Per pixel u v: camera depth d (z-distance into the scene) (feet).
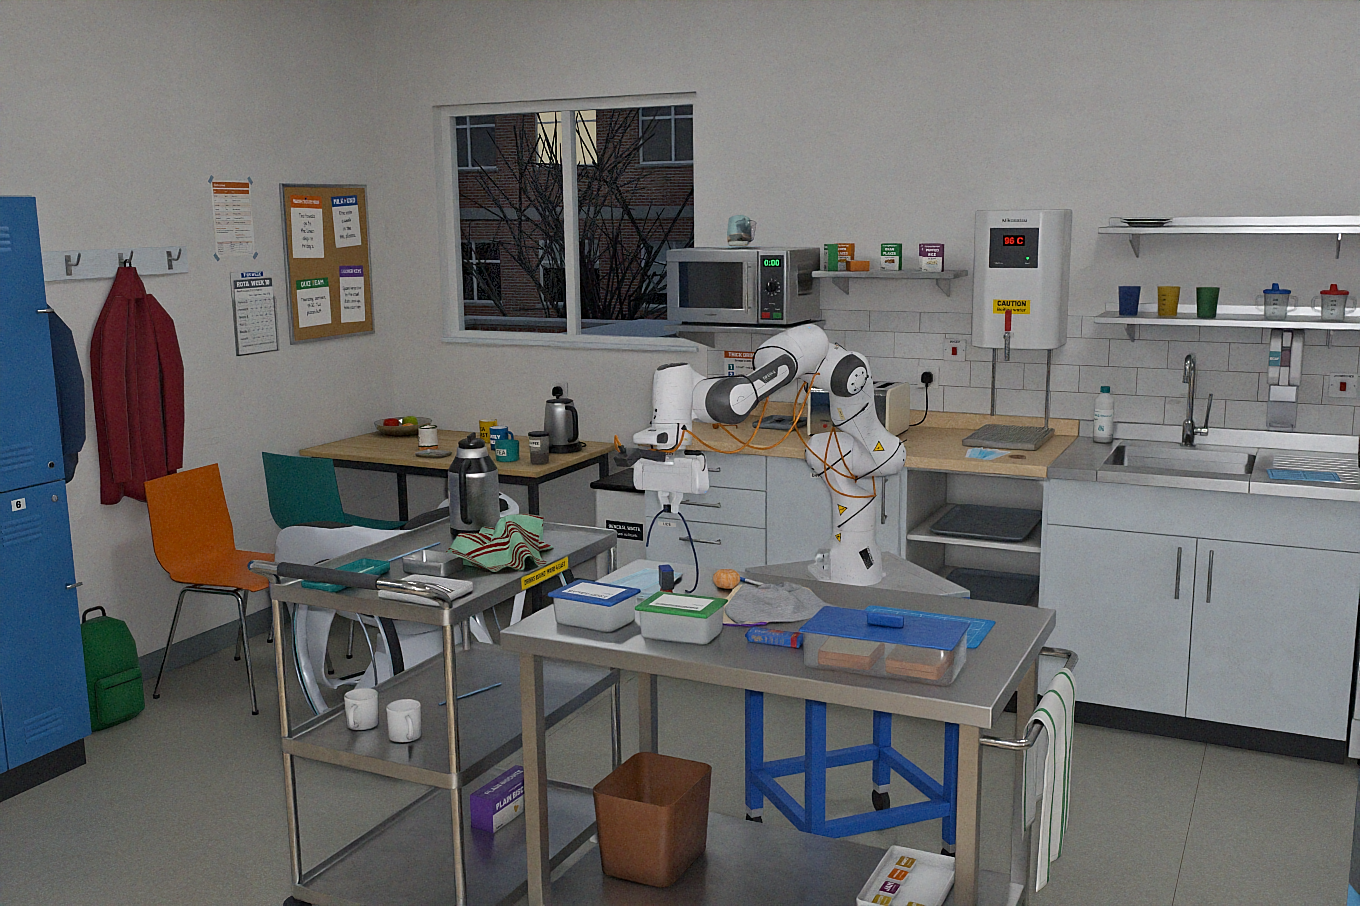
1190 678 13.555
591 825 10.636
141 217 15.476
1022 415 15.794
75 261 14.625
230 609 17.236
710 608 8.279
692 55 16.869
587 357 18.366
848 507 10.775
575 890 9.141
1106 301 15.143
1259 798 12.517
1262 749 13.567
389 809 12.498
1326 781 12.867
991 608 8.925
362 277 19.073
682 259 15.979
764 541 15.456
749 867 9.432
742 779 13.064
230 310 16.855
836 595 9.265
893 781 12.979
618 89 17.420
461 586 9.285
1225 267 14.519
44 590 12.900
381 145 19.285
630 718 14.662
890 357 16.402
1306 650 13.007
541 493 19.121
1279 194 14.153
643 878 9.183
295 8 17.515
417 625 14.100
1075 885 10.958
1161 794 12.626
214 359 16.669
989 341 15.039
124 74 15.111
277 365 17.695
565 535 10.798
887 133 15.927
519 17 17.888
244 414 17.210
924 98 15.654
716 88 16.803
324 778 13.200
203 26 16.114
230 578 15.195
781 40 16.309
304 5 17.663
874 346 16.465
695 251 15.883
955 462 14.156
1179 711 13.665
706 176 17.081
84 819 12.365
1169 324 14.052
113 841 11.924
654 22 17.021
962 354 15.952
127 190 15.266
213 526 16.043
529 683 8.650
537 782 8.769
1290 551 12.910
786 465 15.156
